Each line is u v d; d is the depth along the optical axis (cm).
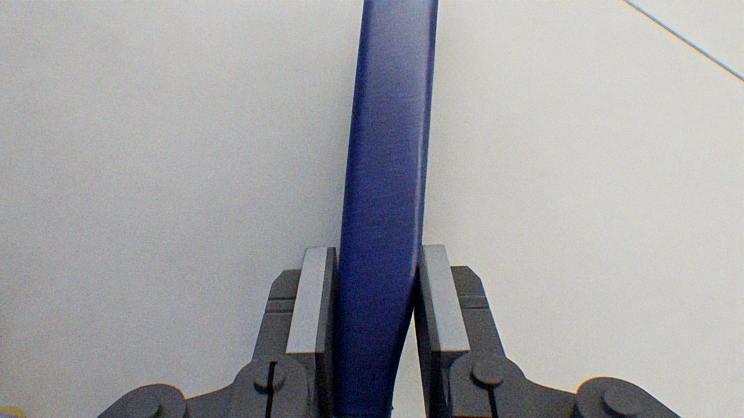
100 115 21.0
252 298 19.1
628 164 19.4
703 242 18.7
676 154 19.4
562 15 20.9
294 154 20.2
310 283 10.8
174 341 19.0
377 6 12.4
